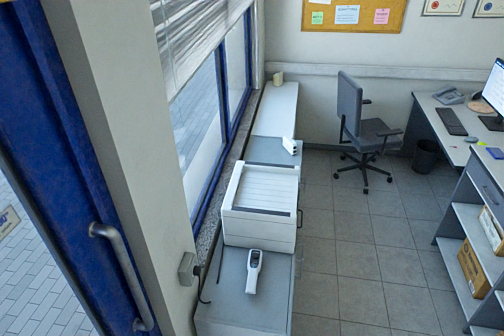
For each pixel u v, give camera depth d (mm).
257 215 1432
